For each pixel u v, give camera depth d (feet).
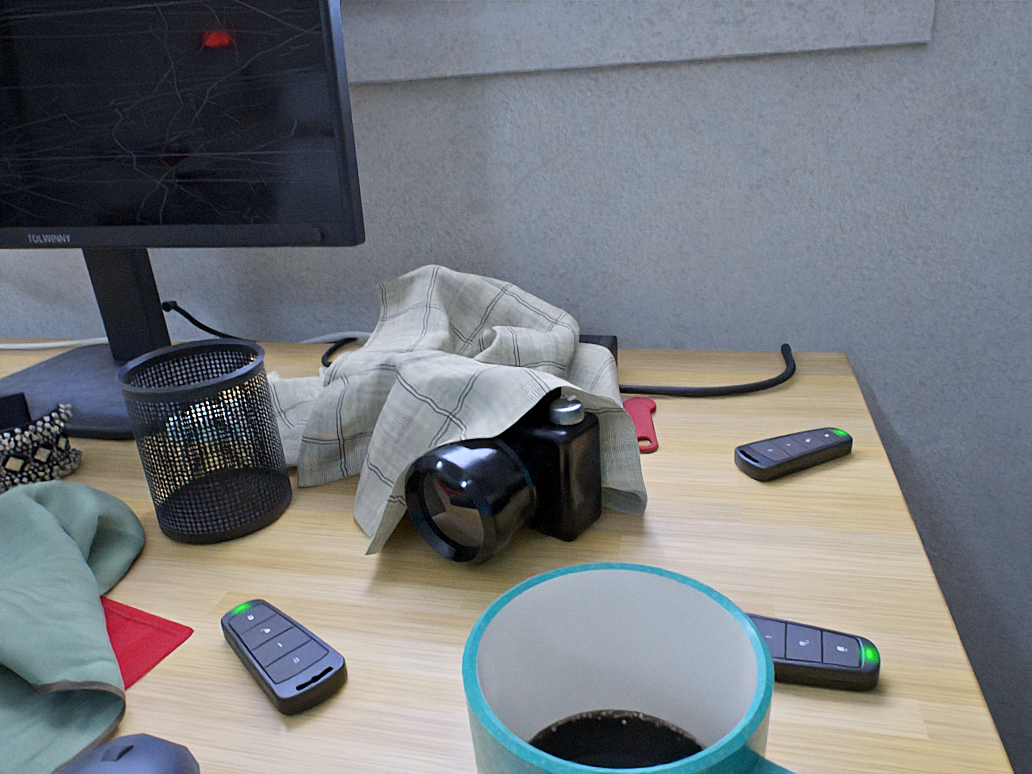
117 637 1.249
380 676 1.132
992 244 2.136
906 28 1.947
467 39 2.205
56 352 2.640
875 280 2.245
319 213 1.822
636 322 2.466
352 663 1.161
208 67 1.778
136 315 2.308
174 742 0.966
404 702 1.083
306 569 1.388
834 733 0.984
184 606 1.315
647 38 2.095
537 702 0.852
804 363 2.094
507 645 0.792
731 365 2.117
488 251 2.489
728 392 1.923
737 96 2.140
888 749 0.957
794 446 1.597
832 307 2.304
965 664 1.074
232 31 1.734
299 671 1.101
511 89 2.275
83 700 1.121
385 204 2.508
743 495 1.511
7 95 1.951
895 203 2.153
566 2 2.107
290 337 2.795
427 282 2.032
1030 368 2.240
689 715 0.841
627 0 2.070
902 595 1.214
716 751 0.595
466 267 2.528
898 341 2.298
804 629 1.106
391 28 2.242
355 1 2.236
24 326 3.068
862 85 2.059
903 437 2.408
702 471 1.606
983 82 1.992
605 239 2.384
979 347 2.250
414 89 2.341
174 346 1.567
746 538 1.381
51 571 1.295
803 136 2.141
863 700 1.029
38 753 1.035
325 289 2.683
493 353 1.885
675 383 2.032
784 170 2.187
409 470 1.340
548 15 2.130
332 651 1.136
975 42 1.963
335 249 2.614
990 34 1.949
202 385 1.363
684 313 2.417
